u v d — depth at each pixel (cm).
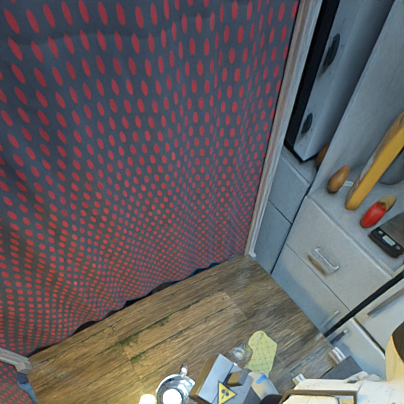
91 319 68.5
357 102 68.6
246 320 73.9
